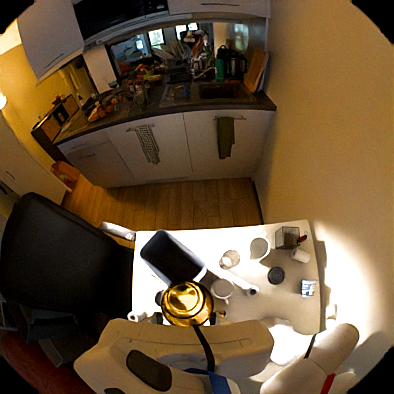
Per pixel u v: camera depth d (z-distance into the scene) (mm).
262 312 430
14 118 857
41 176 1250
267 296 460
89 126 923
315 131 497
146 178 1512
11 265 246
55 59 465
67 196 1780
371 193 241
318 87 381
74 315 476
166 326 143
